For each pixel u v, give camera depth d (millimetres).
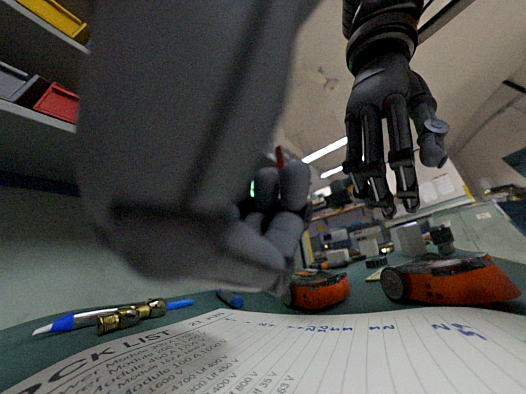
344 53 1945
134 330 150
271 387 57
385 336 75
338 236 2652
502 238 1259
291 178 53
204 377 66
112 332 140
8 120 144
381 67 101
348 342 81
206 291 411
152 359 81
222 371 71
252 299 282
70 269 241
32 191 234
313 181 6021
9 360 112
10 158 192
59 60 210
